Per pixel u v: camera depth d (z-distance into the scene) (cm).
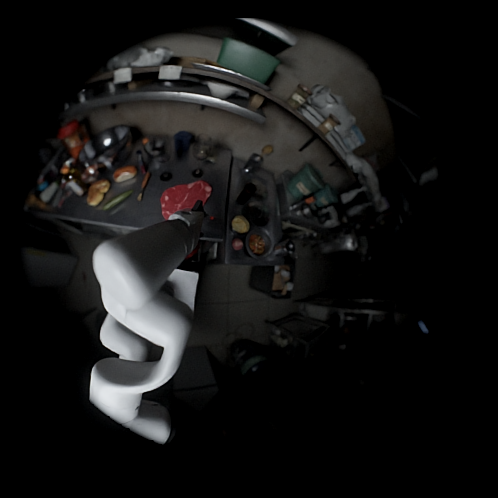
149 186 41.6
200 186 50.4
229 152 67.6
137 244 7.8
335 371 55.7
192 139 58.4
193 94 15.5
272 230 71.6
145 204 39.5
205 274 121.3
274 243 69.6
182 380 39.8
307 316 135.2
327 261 231.2
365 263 276.0
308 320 115.8
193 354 77.1
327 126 22.7
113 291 5.7
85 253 60.1
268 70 11.0
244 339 115.6
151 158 44.2
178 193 45.2
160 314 9.4
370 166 37.8
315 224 92.6
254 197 71.8
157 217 40.9
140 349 13.7
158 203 42.2
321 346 66.3
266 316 136.2
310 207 79.8
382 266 206.1
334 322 205.1
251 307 131.8
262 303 139.1
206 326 104.7
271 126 49.4
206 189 51.4
